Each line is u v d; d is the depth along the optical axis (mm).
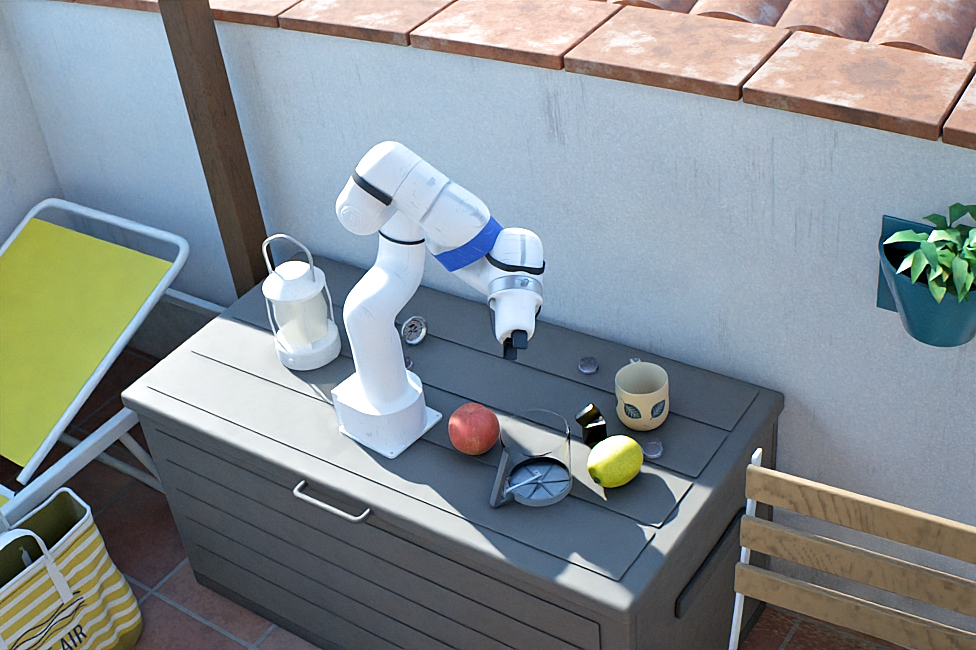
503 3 2185
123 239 3230
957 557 1361
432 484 2034
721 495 1904
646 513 1876
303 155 2568
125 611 2563
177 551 2830
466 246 1800
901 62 1737
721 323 2073
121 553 2863
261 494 2299
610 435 2031
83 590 2474
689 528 1840
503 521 1932
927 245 1532
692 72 1836
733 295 2022
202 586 2725
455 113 2222
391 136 2365
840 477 2069
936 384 1829
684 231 2020
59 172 3258
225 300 3069
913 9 2412
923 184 1667
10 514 2559
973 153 1583
